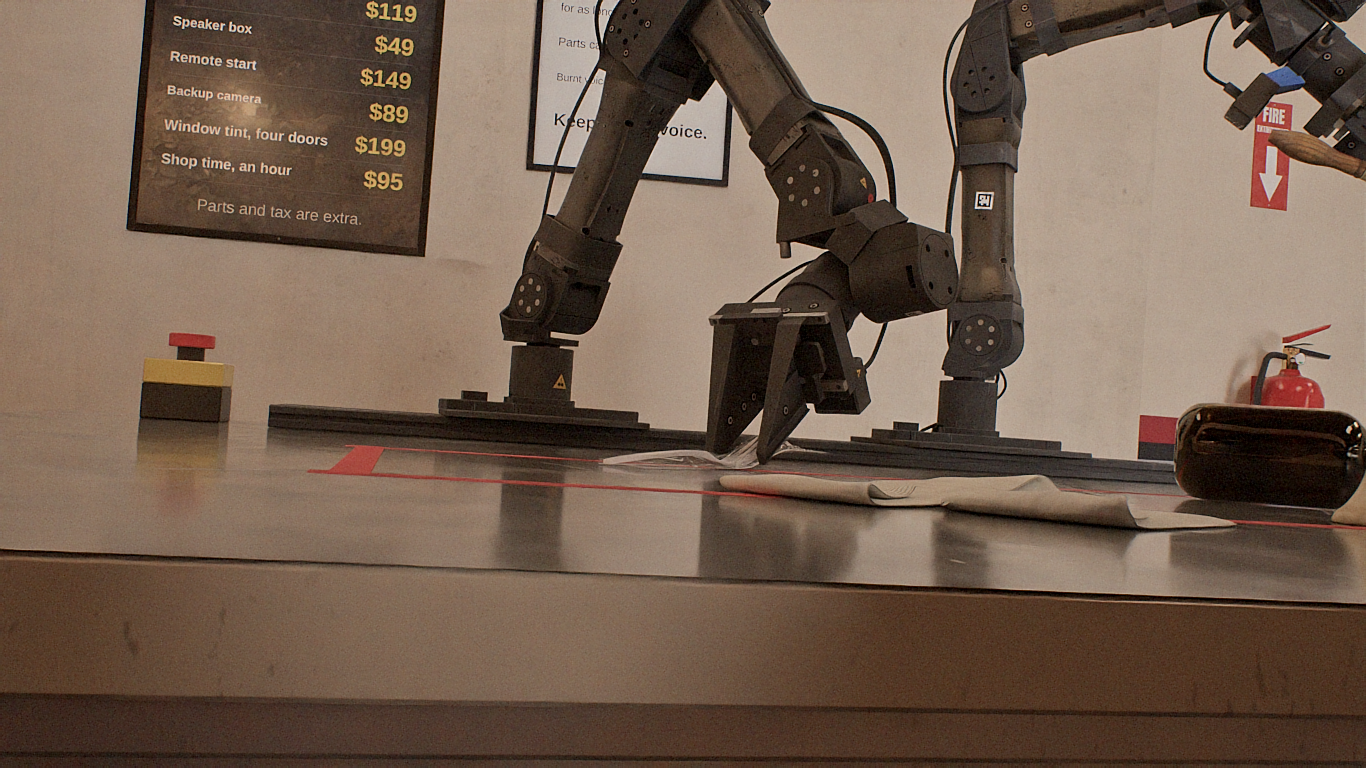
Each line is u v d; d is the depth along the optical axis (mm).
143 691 236
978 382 1261
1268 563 392
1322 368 2853
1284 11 1141
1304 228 2843
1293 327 2833
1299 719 305
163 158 2449
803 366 884
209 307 2467
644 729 268
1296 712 293
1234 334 2792
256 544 264
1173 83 2757
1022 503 521
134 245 2450
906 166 2665
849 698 268
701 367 2598
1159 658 285
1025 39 1256
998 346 1241
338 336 2500
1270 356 2693
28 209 2425
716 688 262
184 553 242
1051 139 2710
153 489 379
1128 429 2722
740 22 1022
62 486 368
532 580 253
